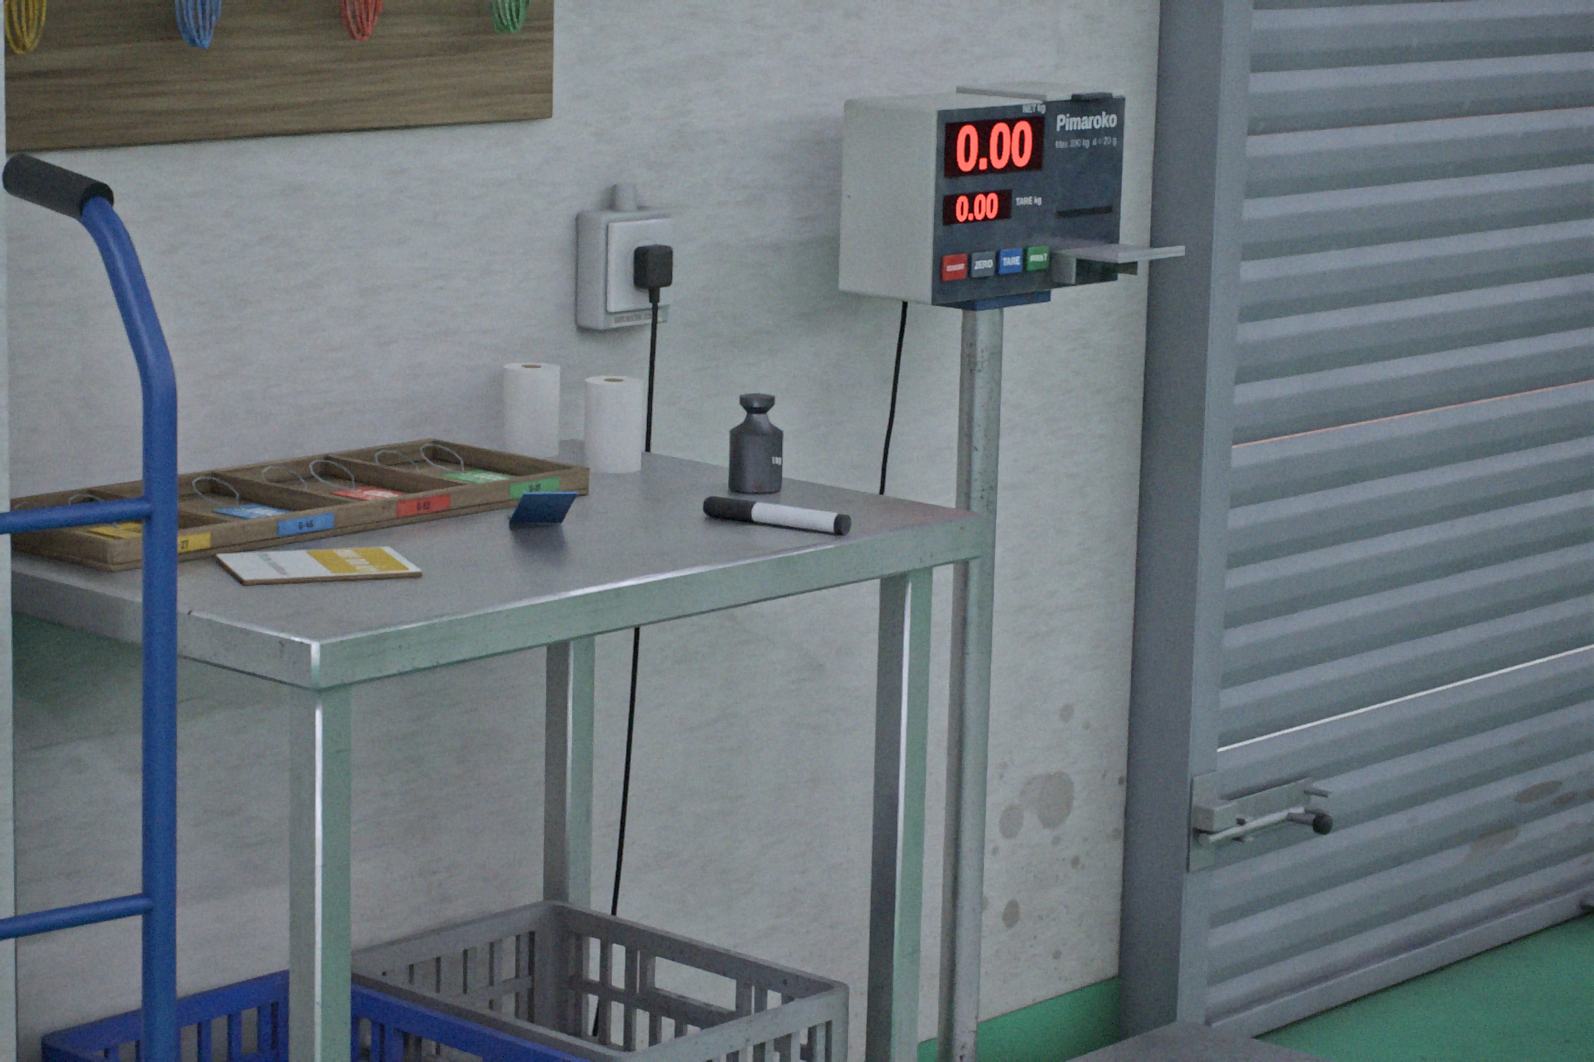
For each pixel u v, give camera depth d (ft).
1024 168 12.612
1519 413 15.996
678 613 10.128
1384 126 15.043
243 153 11.054
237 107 10.959
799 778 13.269
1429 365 15.503
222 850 11.376
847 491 11.303
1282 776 15.026
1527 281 15.984
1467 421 15.710
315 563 9.992
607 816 12.582
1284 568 14.897
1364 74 14.926
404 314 11.604
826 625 13.258
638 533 10.592
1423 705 15.732
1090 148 12.859
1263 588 14.794
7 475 9.582
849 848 13.524
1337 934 15.500
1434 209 15.351
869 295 12.532
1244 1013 14.964
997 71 13.510
